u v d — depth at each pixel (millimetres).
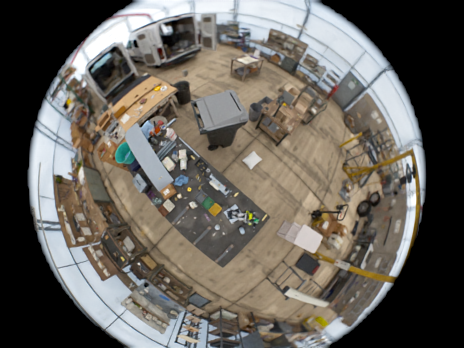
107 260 1324
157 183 1736
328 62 2444
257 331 1141
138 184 1573
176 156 1725
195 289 2167
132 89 2228
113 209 2298
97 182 2192
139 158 1594
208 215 1735
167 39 2850
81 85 1866
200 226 1694
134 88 2224
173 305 1320
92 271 833
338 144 3268
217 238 1669
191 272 2284
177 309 1298
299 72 3572
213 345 661
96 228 1466
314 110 2680
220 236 1678
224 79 3532
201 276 2275
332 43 1351
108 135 1836
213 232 1686
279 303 2081
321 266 2362
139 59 3464
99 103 3299
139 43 1723
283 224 2633
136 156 1574
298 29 1814
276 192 2786
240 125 2098
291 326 1512
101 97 2178
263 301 2120
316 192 2838
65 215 798
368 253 1496
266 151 2989
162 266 2162
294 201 2760
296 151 3048
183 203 1750
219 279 2279
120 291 1076
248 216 1417
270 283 2275
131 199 2559
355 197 2882
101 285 763
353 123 3513
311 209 2734
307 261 2330
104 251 1399
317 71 2896
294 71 4027
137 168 1772
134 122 2030
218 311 1909
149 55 2450
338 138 3333
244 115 1870
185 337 664
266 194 2766
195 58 3916
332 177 2974
